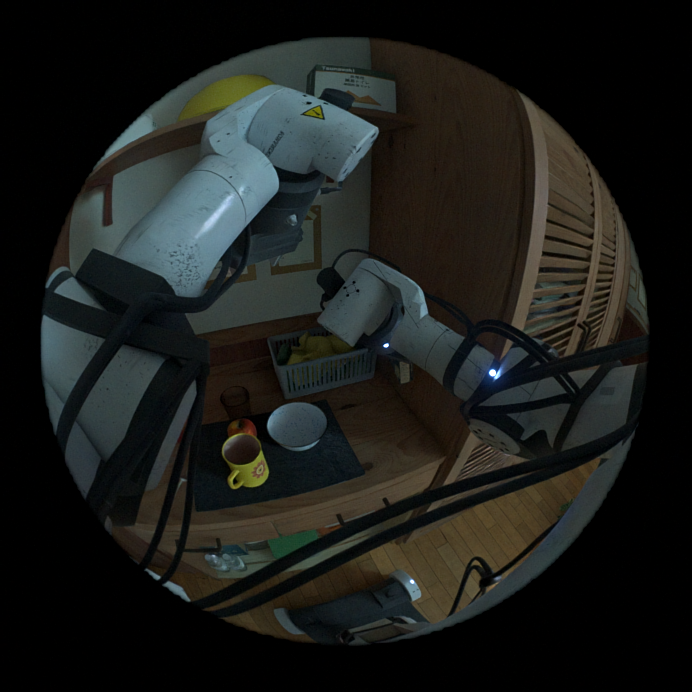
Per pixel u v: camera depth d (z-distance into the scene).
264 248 0.340
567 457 0.082
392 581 0.769
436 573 0.907
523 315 0.428
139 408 0.096
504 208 0.362
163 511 0.115
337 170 0.201
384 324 0.439
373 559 1.016
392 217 0.688
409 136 0.517
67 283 0.084
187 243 0.136
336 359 0.803
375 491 0.600
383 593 0.713
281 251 0.368
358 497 0.587
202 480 0.551
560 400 0.189
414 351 0.355
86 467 0.064
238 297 0.800
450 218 0.492
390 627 0.302
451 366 0.324
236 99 0.335
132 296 0.109
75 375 0.076
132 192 0.504
